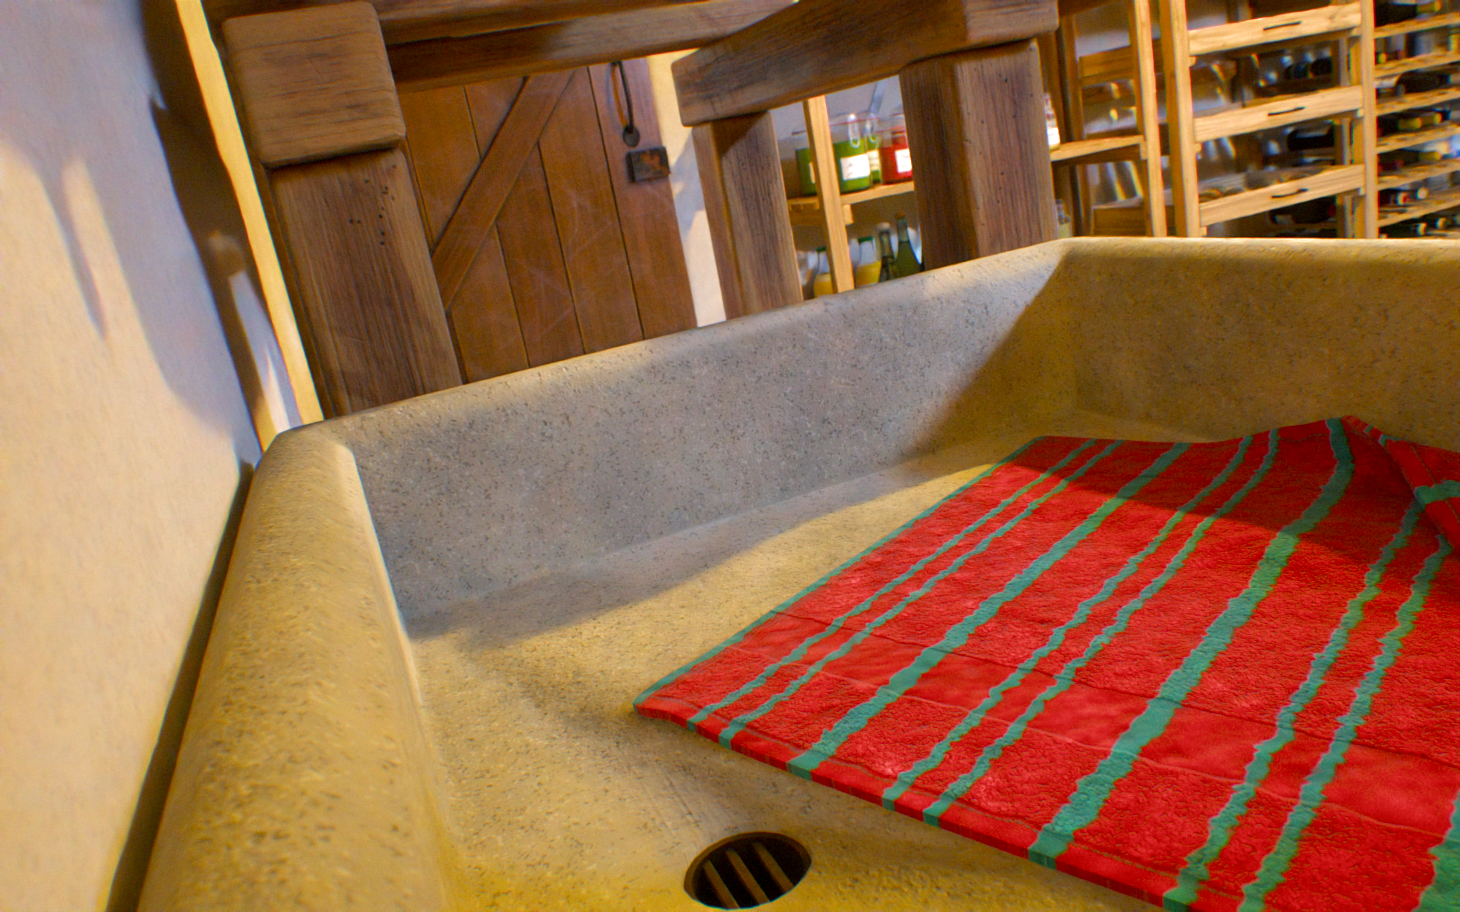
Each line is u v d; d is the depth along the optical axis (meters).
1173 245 0.539
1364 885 0.228
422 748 0.316
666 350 0.537
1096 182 3.132
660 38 0.934
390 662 0.273
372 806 0.175
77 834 0.167
